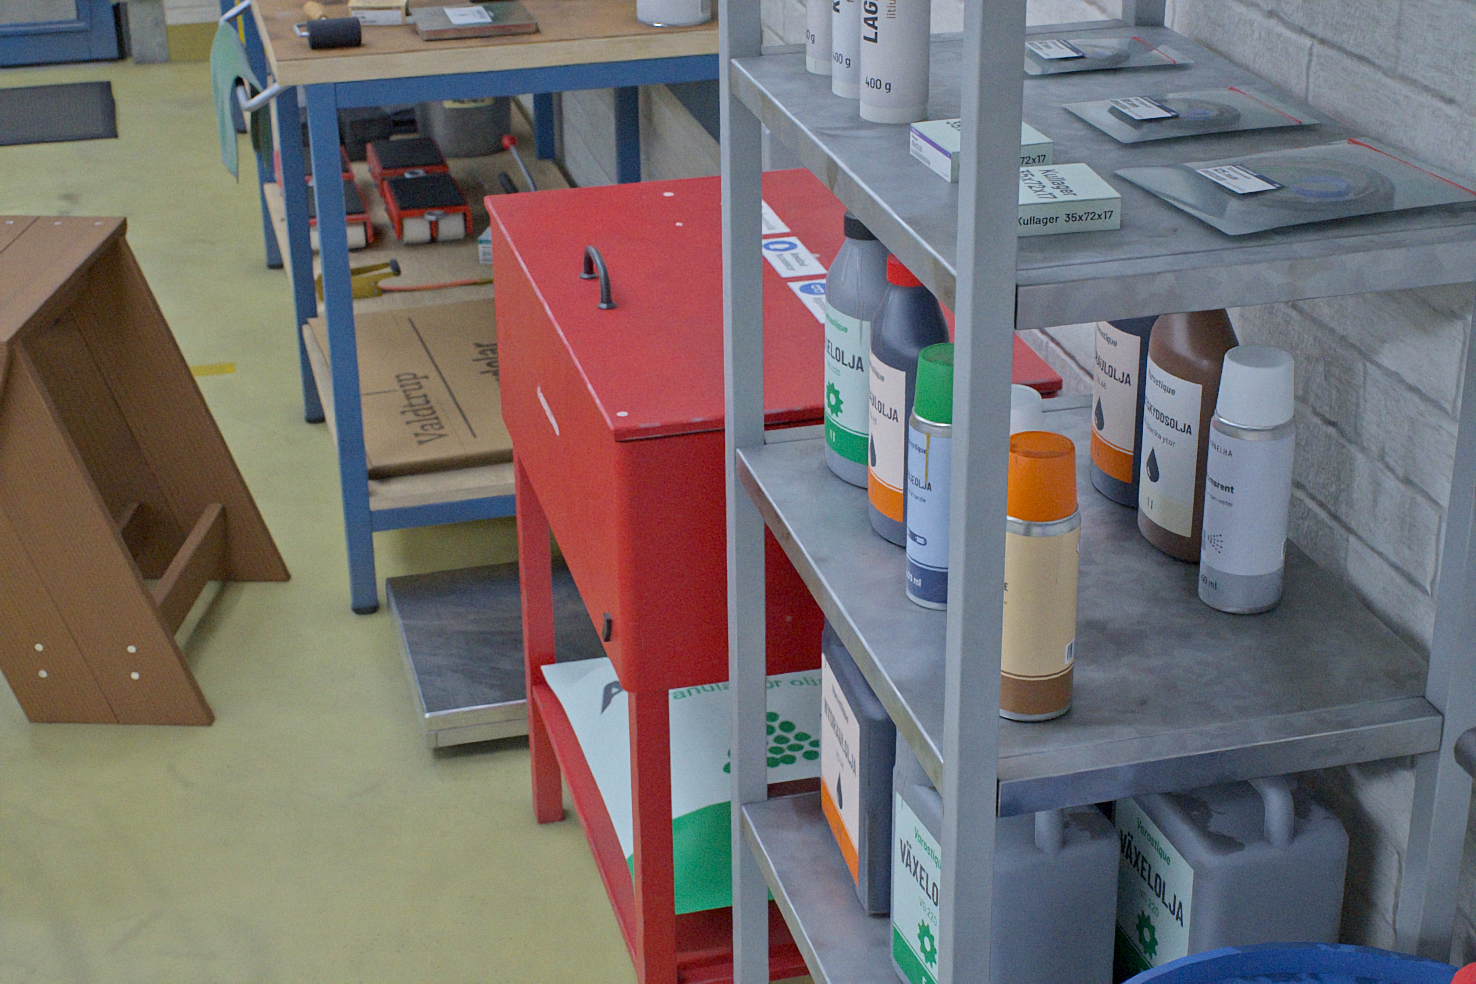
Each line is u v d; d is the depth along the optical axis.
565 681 3.059
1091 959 1.911
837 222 2.782
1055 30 2.088
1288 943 1.621
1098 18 2.326
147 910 3.043
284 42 3.487
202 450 3.800
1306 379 1.988
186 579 3.638
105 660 3.430
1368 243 1.552
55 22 6.879
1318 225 1.587
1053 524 1.645
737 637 2.246
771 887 2.229
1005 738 1.687
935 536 1.840
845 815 2.176
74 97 6.621
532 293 2.606
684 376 2.346
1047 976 1.902
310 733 3.444
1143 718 1.710
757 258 2.096
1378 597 1.911
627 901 2.671
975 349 1.495
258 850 3.166
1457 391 1.758
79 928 3.010
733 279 2.098
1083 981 1.917
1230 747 1.673
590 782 2.903
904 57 1.804
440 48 3.451
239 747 3.410
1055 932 1.887
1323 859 1.875
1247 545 1.828
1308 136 1.778
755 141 2.052
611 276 2.618
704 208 2.837
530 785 3.306
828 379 2.080
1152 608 1.866
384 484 3.752
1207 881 1.863
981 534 1.550
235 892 3.077
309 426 4.485
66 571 3.374
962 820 1.638
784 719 2.791
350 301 3.567
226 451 3.806
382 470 3.757
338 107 3.448
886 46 1.801
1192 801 1.920
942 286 1.537
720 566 2.320
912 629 1.838
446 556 3.970
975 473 1.531
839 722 2.164
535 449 2.747
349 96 3.446
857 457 2.066
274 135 5.567
